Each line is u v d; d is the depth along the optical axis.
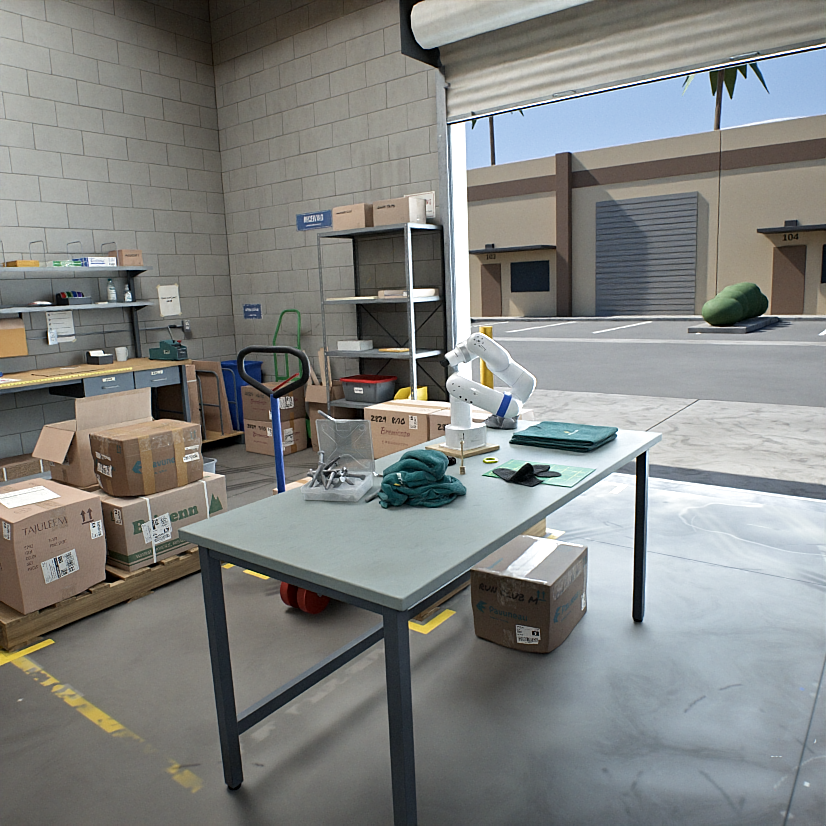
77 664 2.612
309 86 5.781
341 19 5.452
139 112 5.910
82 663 2.618
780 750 1.961
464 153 5.180
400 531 1.692
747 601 2.890
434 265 5.307
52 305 5.384
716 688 2.284
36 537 2.779
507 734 2.104
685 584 3.085
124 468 3.181
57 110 5.342
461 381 2.338
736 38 3.730
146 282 6.103
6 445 5.239
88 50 5.498
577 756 1.988
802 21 3.531
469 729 2.137
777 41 3.621
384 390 5.473
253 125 6.278
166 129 6.135
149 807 1.849
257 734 2.154
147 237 6.074
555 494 1.934
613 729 2.102
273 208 6.297
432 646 2.652
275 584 3.285
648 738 2.050
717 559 3.341
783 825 1.684
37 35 5.165
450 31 4.485
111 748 2.105
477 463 2.310
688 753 1.973
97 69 5.573
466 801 1.831
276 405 2.761
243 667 2.554
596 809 1.778
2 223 5.088
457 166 5.117
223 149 6.589
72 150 5.468
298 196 6.076
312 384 5.955
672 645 2.573
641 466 2.647
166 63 6.077
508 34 4.538
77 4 5.391
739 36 3.721
